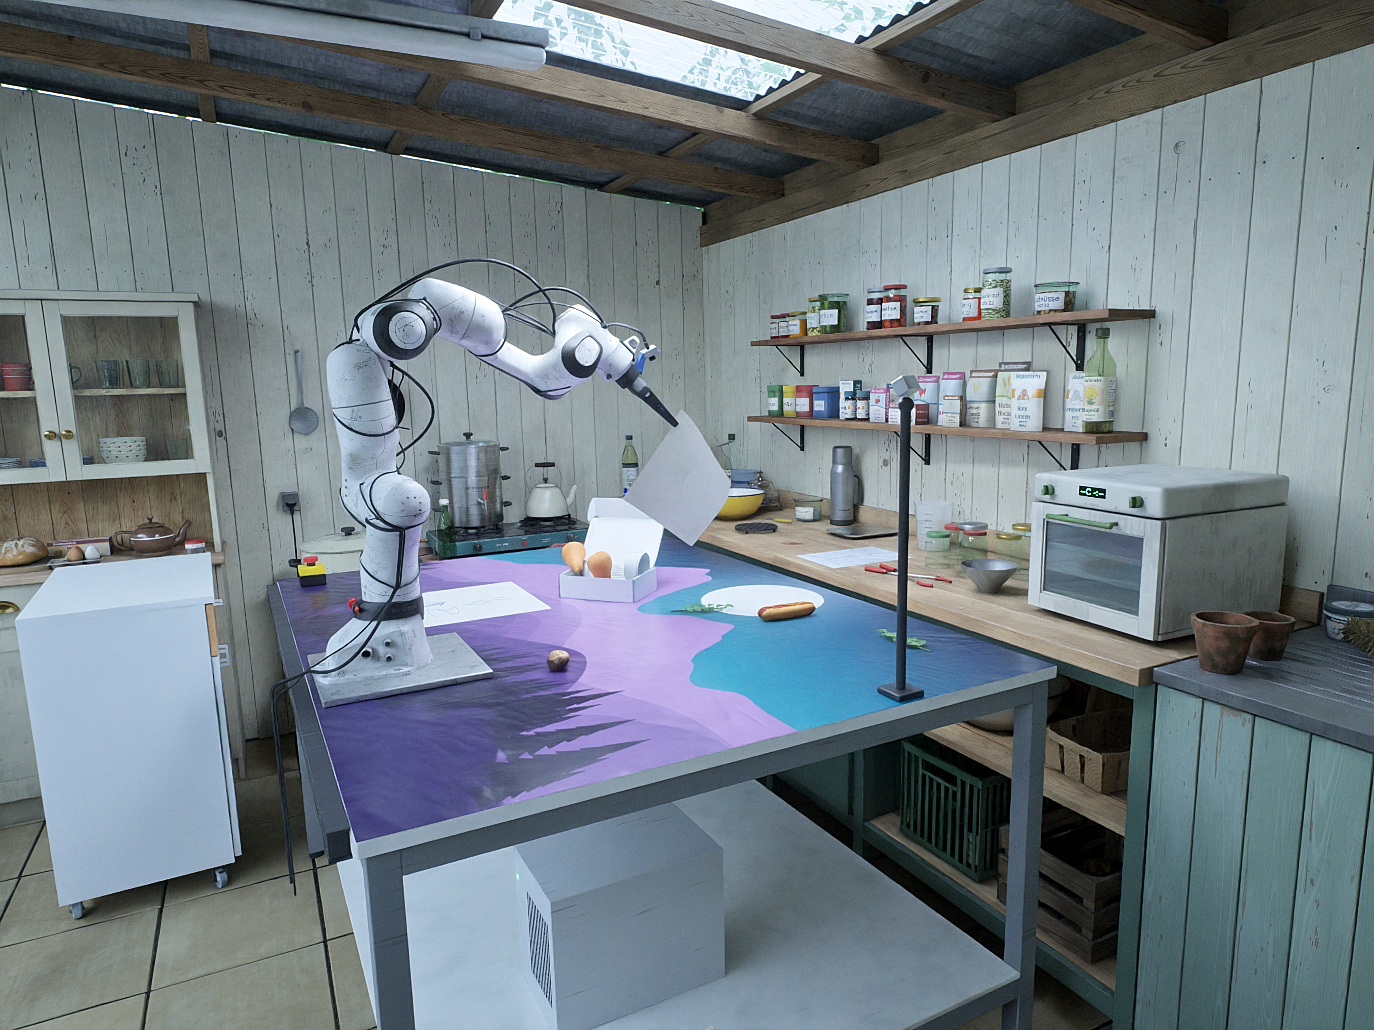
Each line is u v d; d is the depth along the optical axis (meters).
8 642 2.886
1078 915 1.955
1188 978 1.658
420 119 2.991
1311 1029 1.463
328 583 2.551
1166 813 1.667
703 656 1.808
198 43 2.545
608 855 1.739
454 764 1.322
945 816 2.379
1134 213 2.228
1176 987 1.683
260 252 3.415
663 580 2.496
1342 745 1.379
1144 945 1.738
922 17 2.150
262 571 3.574
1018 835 1.764
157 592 2.494
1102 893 1.921
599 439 4.166
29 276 3.098
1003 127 2.554
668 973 1.734
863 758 2.544
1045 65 2.484
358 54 2.350
